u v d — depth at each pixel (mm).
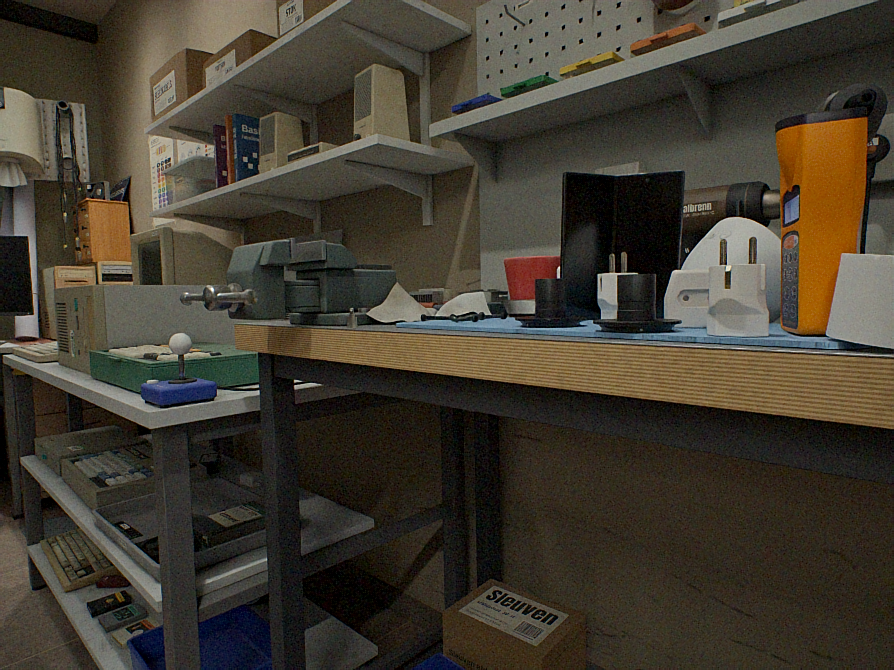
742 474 917
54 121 3073
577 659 1025
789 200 393
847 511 819
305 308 712
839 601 834
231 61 1525
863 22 680
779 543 885
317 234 1710
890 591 790
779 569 888
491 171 1190
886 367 300
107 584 1448
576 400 471
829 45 743
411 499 1509
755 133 850
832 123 350
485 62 1204
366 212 1563
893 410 299
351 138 1588
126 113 2908
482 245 1244
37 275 3043
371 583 1647
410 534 1522
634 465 1049
